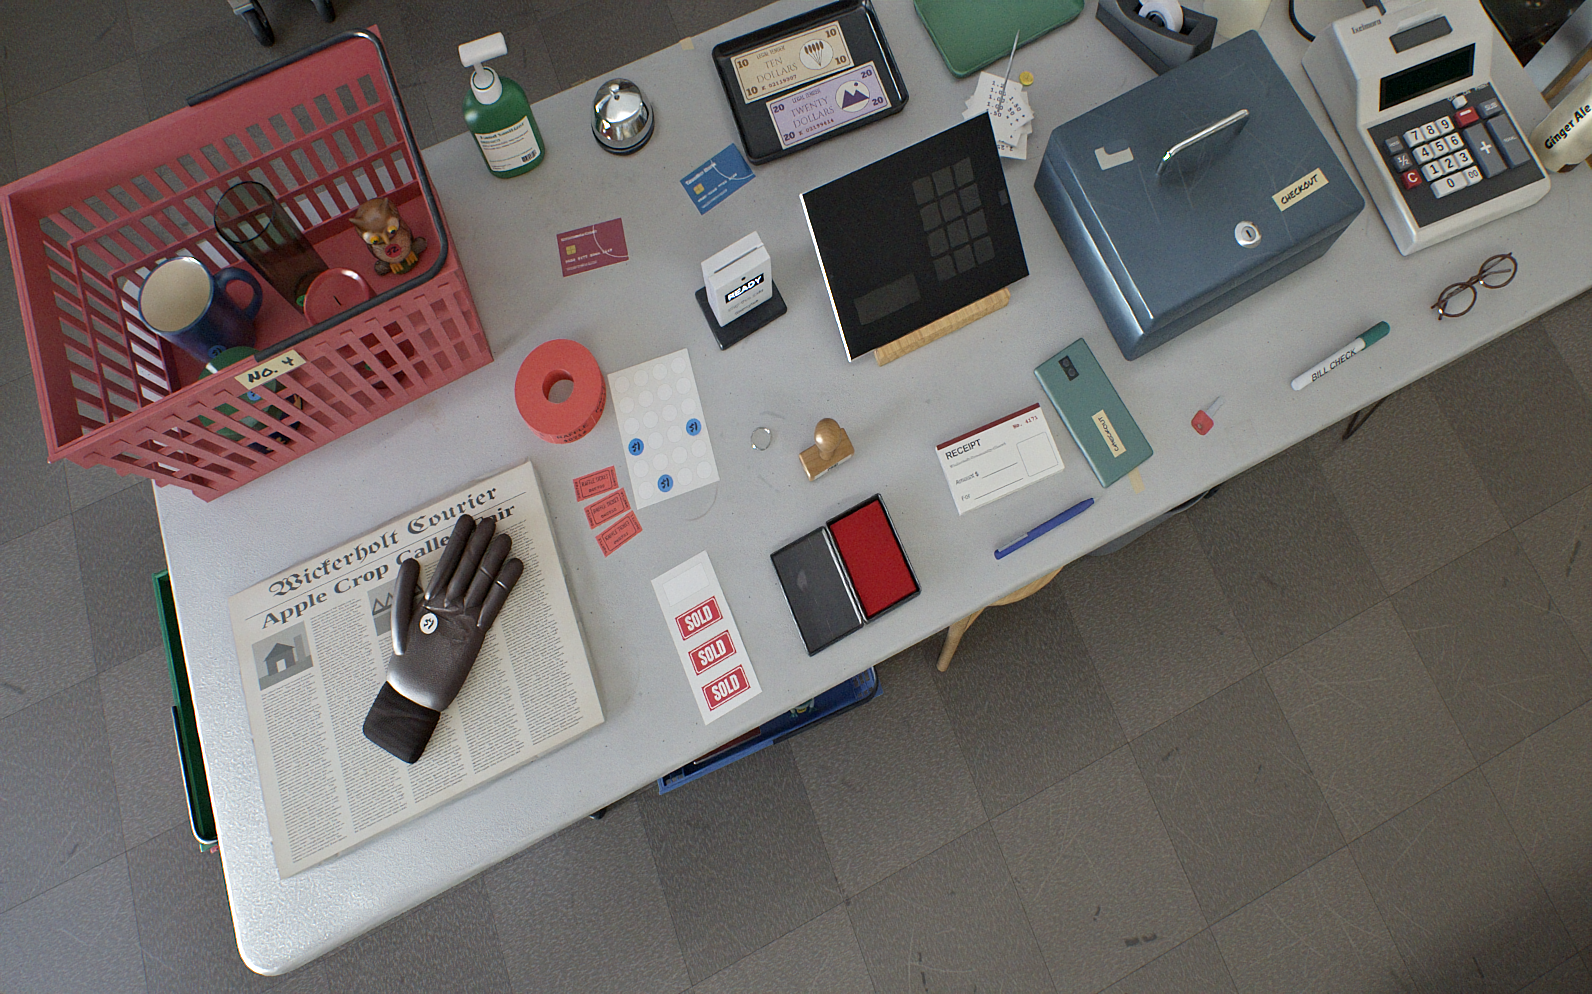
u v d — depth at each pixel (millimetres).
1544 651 1733
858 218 1035
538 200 1132
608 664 983
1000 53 1168
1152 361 1076
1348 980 1585
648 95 1172
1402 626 1746
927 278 1060
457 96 2059
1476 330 1086
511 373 1072
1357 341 1066
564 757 958
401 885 925
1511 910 1614
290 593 991
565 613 986
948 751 1686
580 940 1602
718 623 994
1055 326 1087
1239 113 1014
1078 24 1201
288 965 907
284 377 899
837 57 1183
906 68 1183
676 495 1032
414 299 894
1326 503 1810
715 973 1588
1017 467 1031
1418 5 1119
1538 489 1817
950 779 1673
